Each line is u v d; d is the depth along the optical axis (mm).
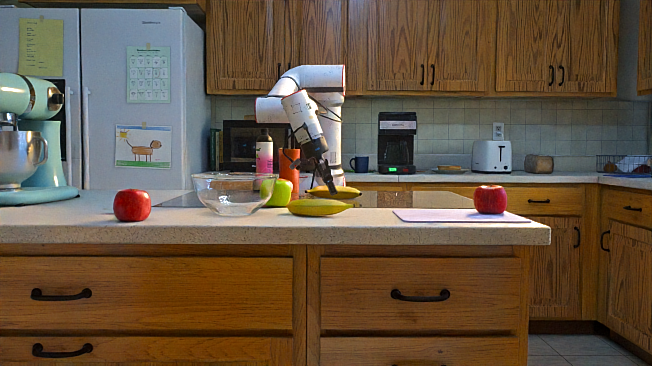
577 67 3472
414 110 3788
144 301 1180
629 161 3572
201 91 3434
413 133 3222
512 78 3476
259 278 1181
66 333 1203
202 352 1189
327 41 3440
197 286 1180
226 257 1178
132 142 2956
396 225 1180
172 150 2964
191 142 3169
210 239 1165
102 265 1175
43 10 2912
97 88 2940
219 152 3535
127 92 2936
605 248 3188
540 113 3802
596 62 3471
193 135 3219
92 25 2920
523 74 3471
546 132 3810
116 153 2958
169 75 2939
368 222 1223
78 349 1185
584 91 3480
